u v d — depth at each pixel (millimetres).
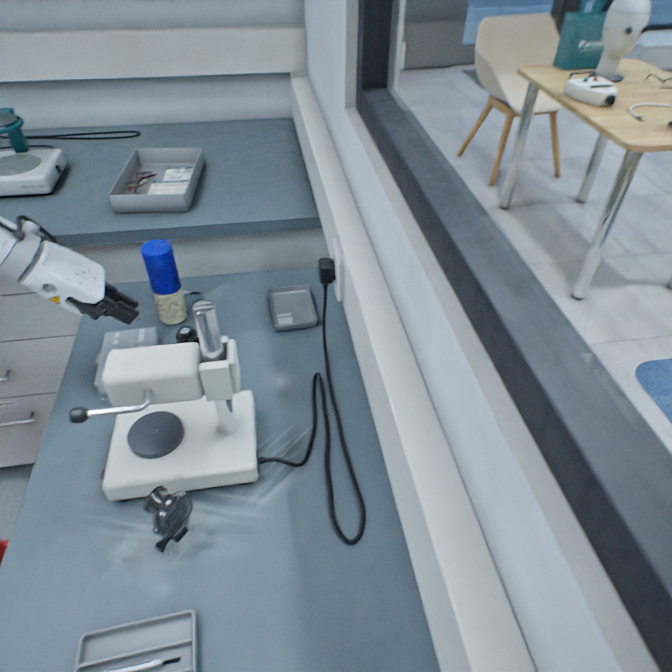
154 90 1563
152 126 1596
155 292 1041
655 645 299
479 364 483
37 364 1396
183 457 787
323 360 1014
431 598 508
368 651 639
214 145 1491
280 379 976
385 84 927
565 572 349
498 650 416
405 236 656
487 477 467
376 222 815
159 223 1165
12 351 1355
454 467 541
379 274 797
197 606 677
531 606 406
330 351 1033
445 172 619
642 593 305
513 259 524
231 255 1269
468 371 487
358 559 723
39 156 1305
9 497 1663
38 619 667
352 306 813
